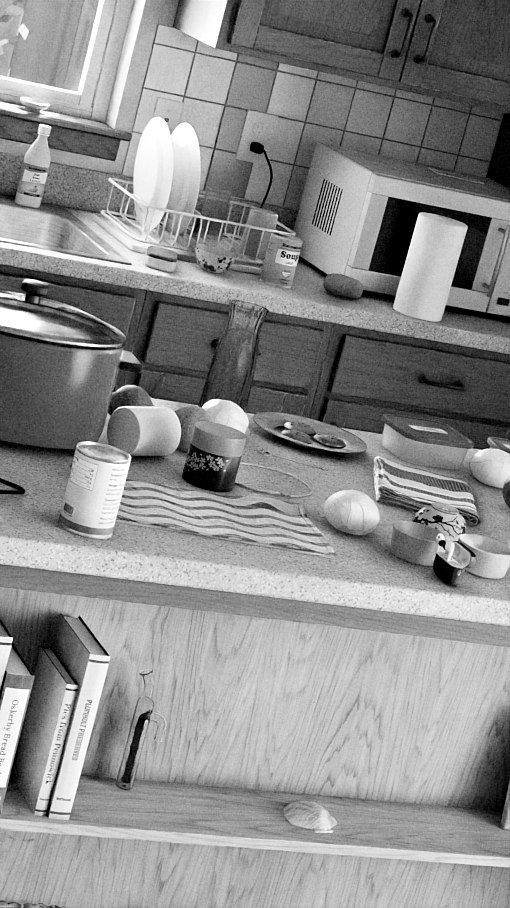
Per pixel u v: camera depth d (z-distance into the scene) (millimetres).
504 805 3683
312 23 5359
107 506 3137
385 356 5382
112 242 5329
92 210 5643
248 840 3400
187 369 5220
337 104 5790
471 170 5978
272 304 5207
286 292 5281
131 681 3443
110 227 5422
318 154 5703
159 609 3421
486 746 3704
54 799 3283
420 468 3997
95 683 3244
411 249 5380
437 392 5461
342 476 3808
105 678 3427
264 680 3522
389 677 3598
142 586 3171
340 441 3975
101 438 3653
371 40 5425
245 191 5784
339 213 5550
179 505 3391
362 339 5347
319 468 3817
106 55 5629
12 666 3229
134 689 3450
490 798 3740
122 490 3156
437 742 3669
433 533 3481
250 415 4053
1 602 3328
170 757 3509
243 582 3197
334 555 3359
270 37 5332
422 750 3664
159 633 3434
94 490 3124
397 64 5462
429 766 3679
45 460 3452
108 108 5672
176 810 3428
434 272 5355
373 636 3564
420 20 5446
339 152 5627
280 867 3643
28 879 3492
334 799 3622
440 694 3641
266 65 5692
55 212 5504
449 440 4025
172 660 3456
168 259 5138
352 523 3464
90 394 3478
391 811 3634
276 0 5311
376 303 5440
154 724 3481
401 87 5508
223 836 3383
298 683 3545
